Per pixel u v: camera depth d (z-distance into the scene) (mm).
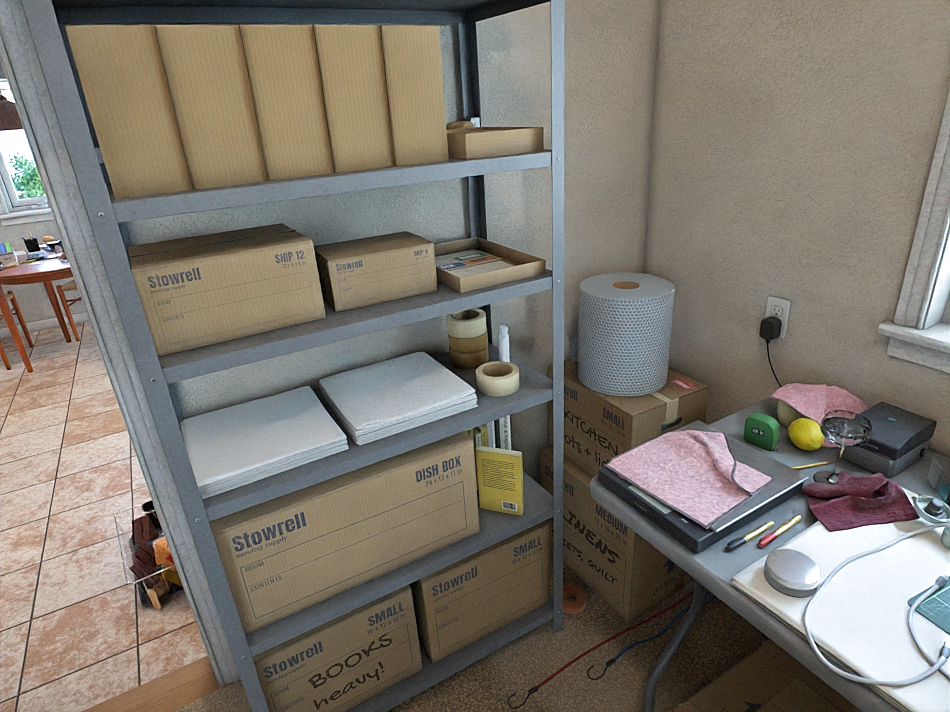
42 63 768
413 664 1587
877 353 1434
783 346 1658
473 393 1393
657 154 1882
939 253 1257
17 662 1814
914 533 1087
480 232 1648
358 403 1356
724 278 1776
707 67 1644
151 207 890
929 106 1212
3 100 3571
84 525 2429
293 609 1318
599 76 1705
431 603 1546
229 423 1327
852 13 1292
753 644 1739
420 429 1321
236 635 1217
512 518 1588
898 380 1406
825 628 920
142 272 967
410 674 1594
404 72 1073
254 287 1072
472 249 1613
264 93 964
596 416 1766
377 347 1618
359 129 1065
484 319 1578
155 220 1241
